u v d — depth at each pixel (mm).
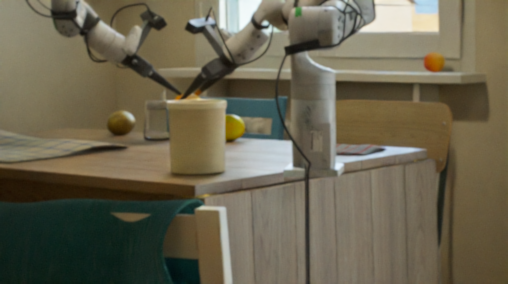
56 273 1633
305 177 2630
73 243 1640
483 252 4179
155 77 3379
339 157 3058
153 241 1602
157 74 3379
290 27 2669
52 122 4918
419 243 3160
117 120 3700
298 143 2692
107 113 5140
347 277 2930
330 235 2878
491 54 4101
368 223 2990
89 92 5059
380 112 3752
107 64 5126
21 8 4767
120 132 3715
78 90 5013
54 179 2832
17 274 1645
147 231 1623
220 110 2756
